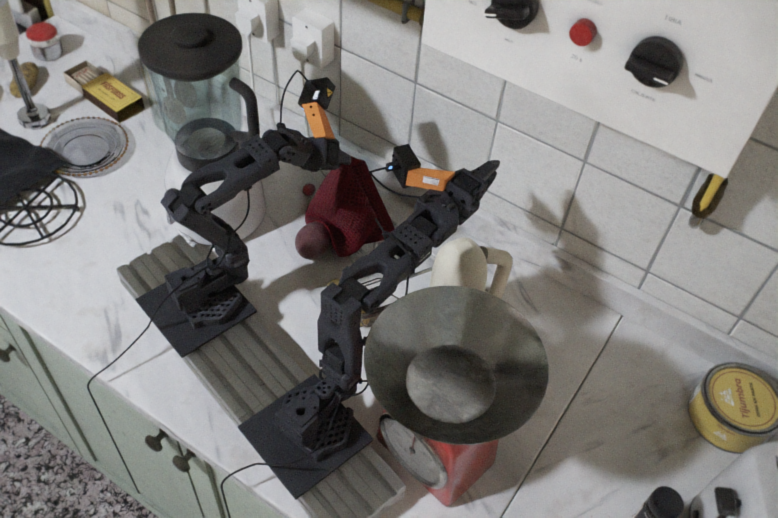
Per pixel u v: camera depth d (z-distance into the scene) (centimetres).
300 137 112.5
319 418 103.5
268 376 114.4
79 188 141.6
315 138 113.5
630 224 119.0
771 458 93.9
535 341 95.9
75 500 193.8
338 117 143.2
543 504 108.4
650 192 113.1
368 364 92.5
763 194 102.5
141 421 135.4
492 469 111.3
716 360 124.0
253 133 115.5
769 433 110.6
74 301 125.8
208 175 105.7
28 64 158.1
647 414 118.4
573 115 112.1
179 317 119.4
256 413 109.9
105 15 166.2
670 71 70.7
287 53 139.8
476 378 98.0
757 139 98.1
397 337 98.0
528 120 117.5
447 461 97.7
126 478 178.0
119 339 121.7
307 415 102.1
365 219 131.0
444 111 126.4
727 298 117.3
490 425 90.9
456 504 107.8
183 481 142.7
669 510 98.6
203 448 110.9
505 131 121.6
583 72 78.2
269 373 114.7
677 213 112.7
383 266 97.2
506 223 133.8
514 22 77.2
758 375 116.8
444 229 100.6
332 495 103.4
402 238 98.7
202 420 113.7
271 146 107.0
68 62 164.3
